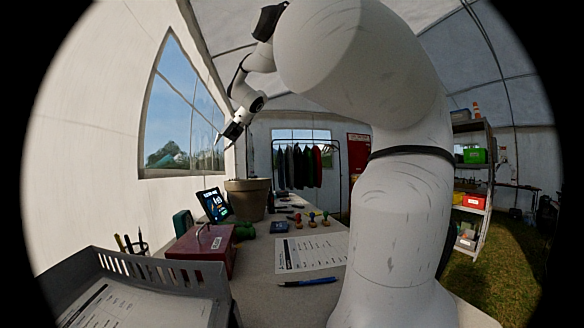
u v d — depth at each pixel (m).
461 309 0.096
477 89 1.055
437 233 0.079
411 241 0.086
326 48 0.053
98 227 0.182
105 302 0.063
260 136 2.625
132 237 0.328
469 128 0.951
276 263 0.379
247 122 0.686
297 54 0.063
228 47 0.992
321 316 0.198
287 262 0.382
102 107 0.164
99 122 0.169
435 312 0.074
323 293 0.257
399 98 0.074
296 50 0.061
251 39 1.004
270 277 0.319
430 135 0.102
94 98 0.119
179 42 0.449
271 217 0.820
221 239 0.351
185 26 0.422
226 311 0.138
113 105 0.208
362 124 2.980
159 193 0.537
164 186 0.584
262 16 0.180
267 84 2.094
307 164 2.453
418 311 0.080
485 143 1.682
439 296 0.087
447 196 0.077
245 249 0.459
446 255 0.317
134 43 0.172
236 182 0.653
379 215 0.103
